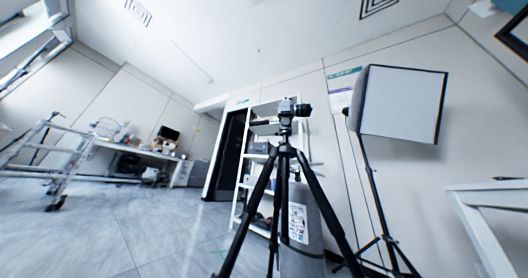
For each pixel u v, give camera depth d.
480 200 0.519
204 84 3.464
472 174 0.921
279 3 1.629
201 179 3.925
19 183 1.522
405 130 0.885
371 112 0.904
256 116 2.507
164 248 0.870
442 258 0.854
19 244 0.684
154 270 0.683
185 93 4.072
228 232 1.289
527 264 0.710
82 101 2.735
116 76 2.954
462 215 0.594
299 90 2.174
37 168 1.271
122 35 2.486
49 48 2.366
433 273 0.850
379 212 0.897
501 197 0.452
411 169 1.095
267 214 1.615
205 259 0.840
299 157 0.426
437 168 1.020
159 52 2.714
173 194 2.419
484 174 0.895
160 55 2.786
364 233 1.093
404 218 1.009
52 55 2.491
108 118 2.560
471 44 1.209
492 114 0.980
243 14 1.809
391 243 0.801
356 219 1.155
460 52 1.229
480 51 1.156
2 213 0.913
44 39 2.013
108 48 2.867
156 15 2.029
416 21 1.558
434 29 1.431
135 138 3.108
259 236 1.332
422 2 1.407
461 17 1.287
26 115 2.198
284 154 0.442
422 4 1.421
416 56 1.420
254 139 2.281
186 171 3.494
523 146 0.857
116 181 2.593
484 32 1.134
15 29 1.737
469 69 1.148
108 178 2.326
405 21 1.575
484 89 1.052
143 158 3.193
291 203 0.616
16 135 2.106
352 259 0.272
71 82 2.644
